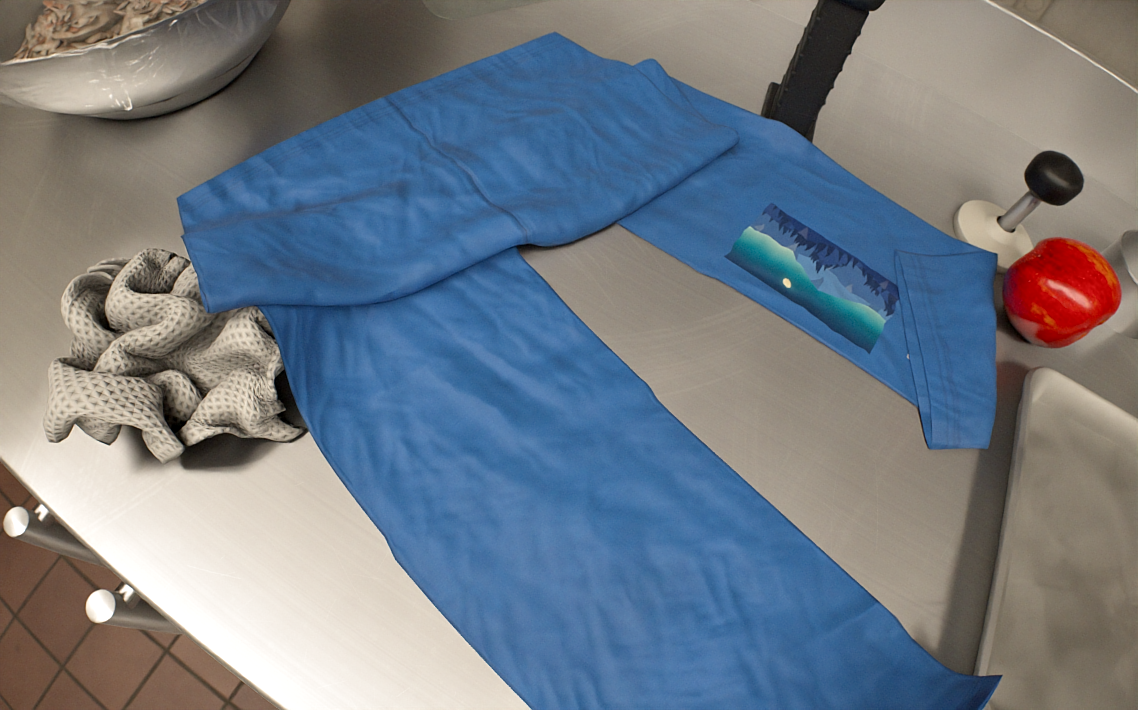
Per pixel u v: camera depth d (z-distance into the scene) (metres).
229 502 0.301
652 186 0.420
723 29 0.554
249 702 0.978
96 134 0.409
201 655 1.002
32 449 0.298
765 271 0.414
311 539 0.298
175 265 0.341
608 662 0.286
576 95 0.462
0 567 1.005
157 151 0.407
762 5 0.584
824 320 0.400
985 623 0.310
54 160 0.394
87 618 0.997
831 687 0.290
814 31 0.412
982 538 0.340
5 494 1.073
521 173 0.420
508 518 0.314
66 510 0.286
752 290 0.405
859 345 0.393
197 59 0.363
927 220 0.463
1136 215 0.514
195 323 0.313
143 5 0.370
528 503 0.319
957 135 0.524
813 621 0.305
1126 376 0.415
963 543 0.337
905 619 0.312
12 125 0.406
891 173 0.484
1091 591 0.326
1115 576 0.332
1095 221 0.497
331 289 0.333
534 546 0.308
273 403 0.309
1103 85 0.462
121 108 0.371
